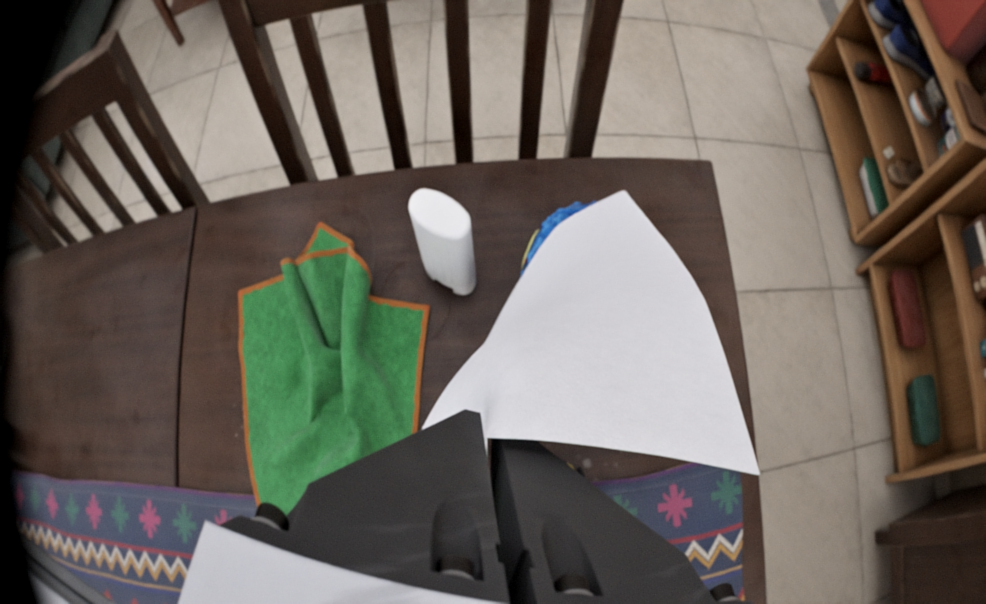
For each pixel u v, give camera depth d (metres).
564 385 0.121
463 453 0.100
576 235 0.345
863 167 1.359
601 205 0.365
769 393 1.271
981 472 1.041
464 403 0.139
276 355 0.431
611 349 0.140
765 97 1.496
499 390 0.118
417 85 1.376
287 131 0.531
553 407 0.115
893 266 1.311
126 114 0.392
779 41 1.576
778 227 1.386
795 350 1.306
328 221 0.471
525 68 0.519
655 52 1.483
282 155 0.562
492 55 1.420
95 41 1.360
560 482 0.101
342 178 0.483
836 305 1.352
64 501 0.363
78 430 0.388
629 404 0.122
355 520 0.068
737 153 1.427
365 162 1.307
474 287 0.470
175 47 1.362
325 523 0.064
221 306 0.441
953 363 1.179
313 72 0.478
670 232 0.501
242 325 0.437
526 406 0.114
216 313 0.439
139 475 0.392
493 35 1.439
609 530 0.088
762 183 1.413
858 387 1.303
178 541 0.382
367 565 0.060
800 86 1.533
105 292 0.427
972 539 0.766
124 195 1.219
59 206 1.181
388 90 0.521
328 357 0.409
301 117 1.325
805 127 1.490
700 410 0.127
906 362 1.243
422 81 1.380
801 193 1.425
